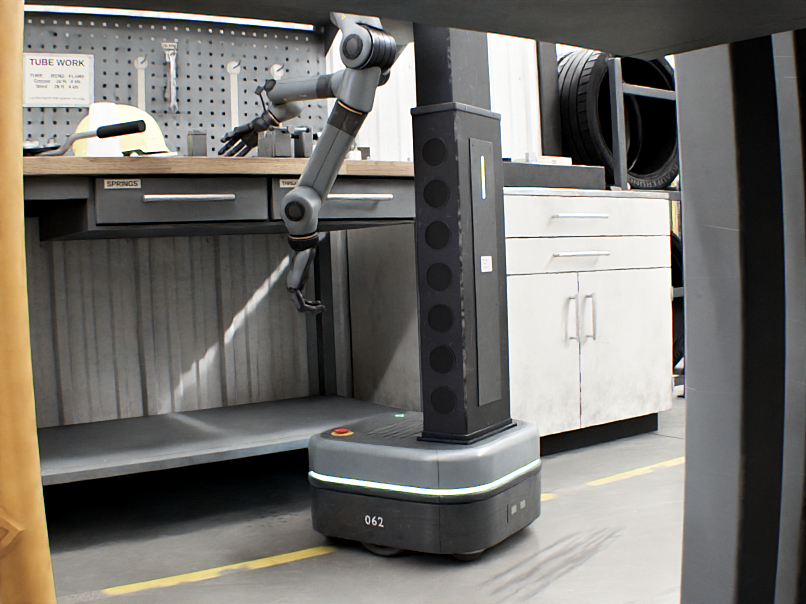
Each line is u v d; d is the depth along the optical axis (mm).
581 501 2262
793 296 550
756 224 470
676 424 3182
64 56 2452
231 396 2834
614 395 2880
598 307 2823
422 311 1896
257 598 1677
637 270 2919
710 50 469
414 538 1823
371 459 1869
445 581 1740
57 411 2550
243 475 2700
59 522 2200
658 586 1631
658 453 2743
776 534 496
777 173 481
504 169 2685
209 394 2814
